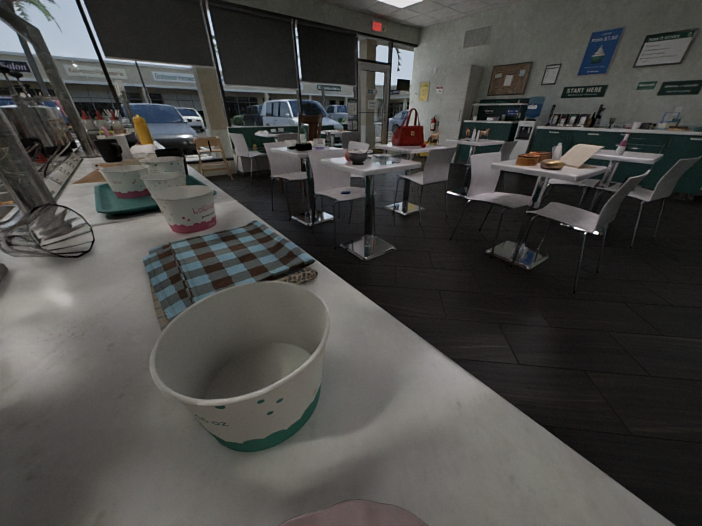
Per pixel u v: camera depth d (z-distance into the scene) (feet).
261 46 15.694
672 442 3.305
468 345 4.667
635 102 14.139
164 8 12.710
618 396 3.841
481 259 7.428
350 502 0.475
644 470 3.043
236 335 0.790
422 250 7.890
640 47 13.442
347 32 18.324
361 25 18.923
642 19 13.126
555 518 0.514
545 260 7.403
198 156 15.448
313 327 0.762
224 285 1.114
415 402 0.719
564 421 3.522
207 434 0.644
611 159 7.954
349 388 0.754
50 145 4.366
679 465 3.088
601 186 8.926
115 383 0.762
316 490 0.550
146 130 5.732
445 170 9.520
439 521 0.509
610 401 3.773
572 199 12.757
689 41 12.276
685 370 4.241
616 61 14.207
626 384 4.013
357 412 0.694
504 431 0.655
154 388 0.750
